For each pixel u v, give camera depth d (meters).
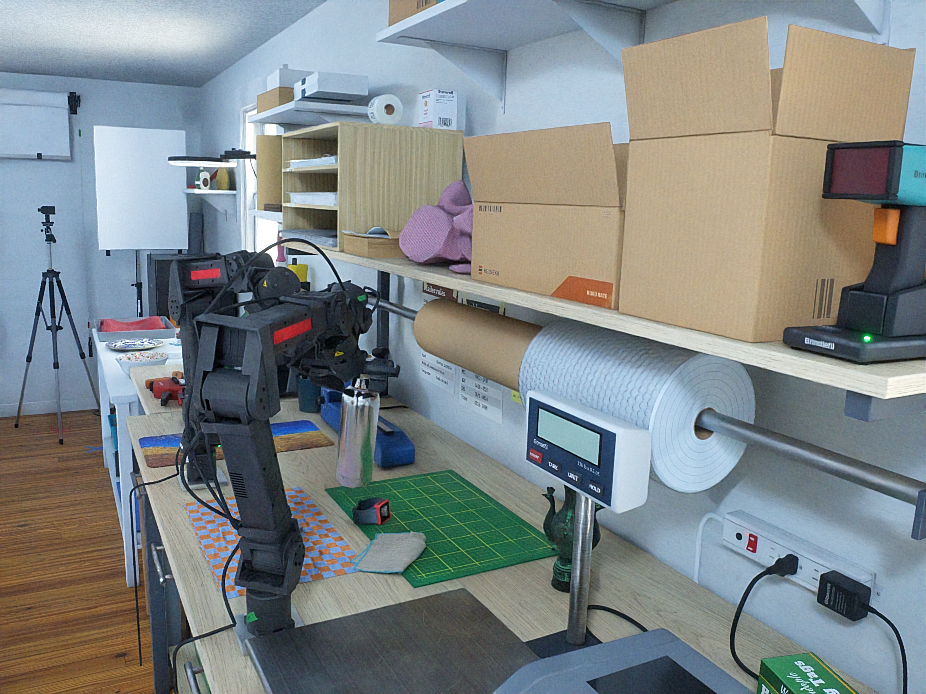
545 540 1.375
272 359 0.919
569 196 0.981
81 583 2.862
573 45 1.483
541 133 0.993
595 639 1.059
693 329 0.793
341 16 2.618
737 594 1.192
